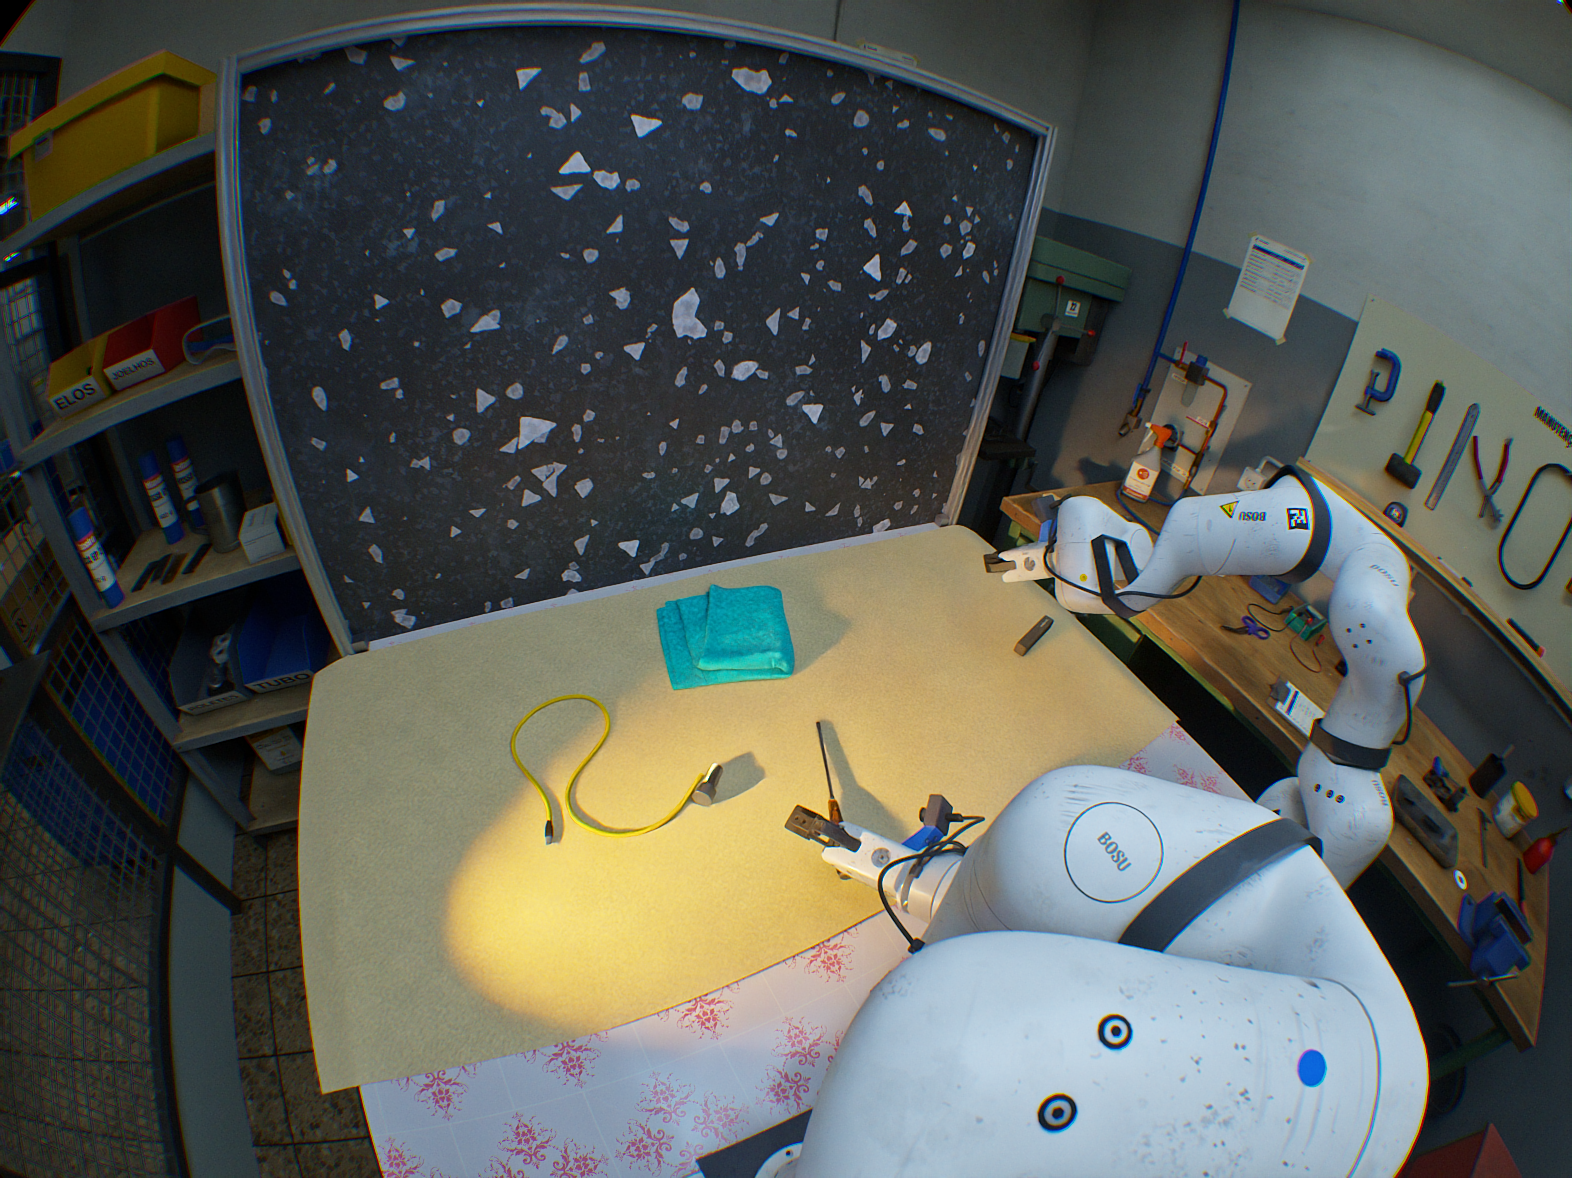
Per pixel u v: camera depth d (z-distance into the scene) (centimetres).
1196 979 9.9
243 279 46.3
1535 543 64.0
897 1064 9.3
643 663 99.8
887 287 102.0
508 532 96.8
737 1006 58.4
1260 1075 7.1
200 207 60.9
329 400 66.2
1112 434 190.7
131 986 67.1
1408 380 90.2
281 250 48.9
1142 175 141.9
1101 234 165.9
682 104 64.6
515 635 100.5
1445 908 54.9
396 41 38.9
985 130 86.2
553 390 85.6
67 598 59.2
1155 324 161.1
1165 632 114.7
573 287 76.6
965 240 101.9
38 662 38.7
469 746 80.4
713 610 107.8
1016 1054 8.8
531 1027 51.5
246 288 48.1
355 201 51.3
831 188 84.0
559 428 90.2
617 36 53.2
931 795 59.1
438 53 43.4
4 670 33.7
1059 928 17.6
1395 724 34.8
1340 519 42.2
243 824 112.7
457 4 65.3
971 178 92.6
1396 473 97.9
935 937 32.8
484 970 55.5
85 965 40.2
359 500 78.0
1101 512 62.8
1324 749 42.0
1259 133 99.6
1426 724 97.3
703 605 110.5
